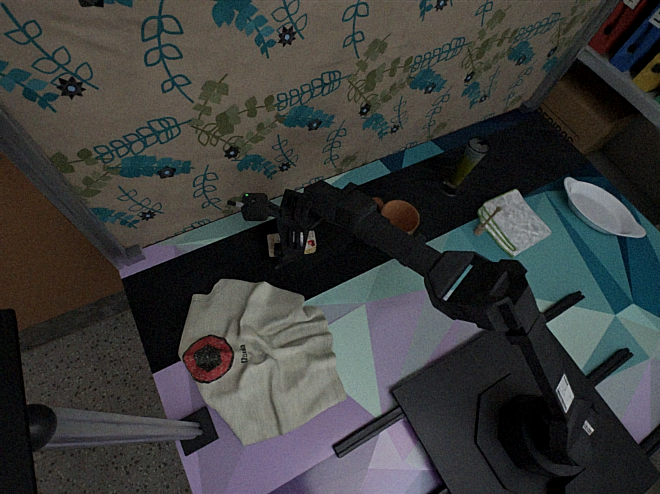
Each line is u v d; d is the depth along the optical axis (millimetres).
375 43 626
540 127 1104
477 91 929
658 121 1016
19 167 462
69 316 1310
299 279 792
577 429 523
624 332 815
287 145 740
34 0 355
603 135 1292
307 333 734
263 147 709
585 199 974
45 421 207
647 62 1101
